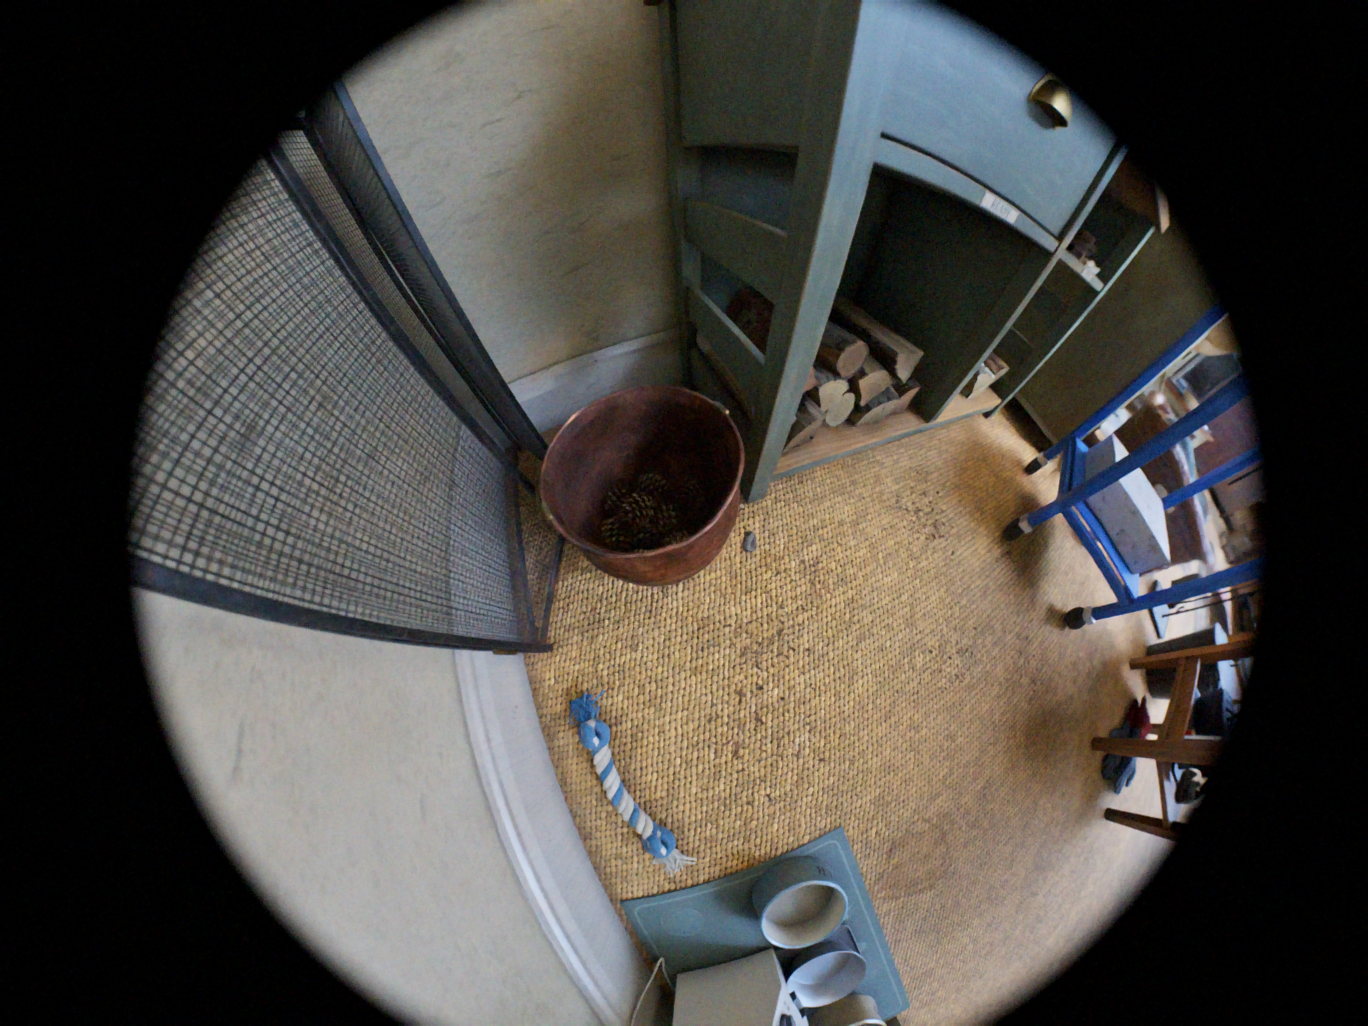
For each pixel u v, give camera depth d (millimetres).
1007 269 254
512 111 146
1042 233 143
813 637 498
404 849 117
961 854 276
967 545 557
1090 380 413
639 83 163
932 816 329
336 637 163
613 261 429
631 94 176
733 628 511
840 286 582
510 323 451
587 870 308
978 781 341
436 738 235
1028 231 146
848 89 61
